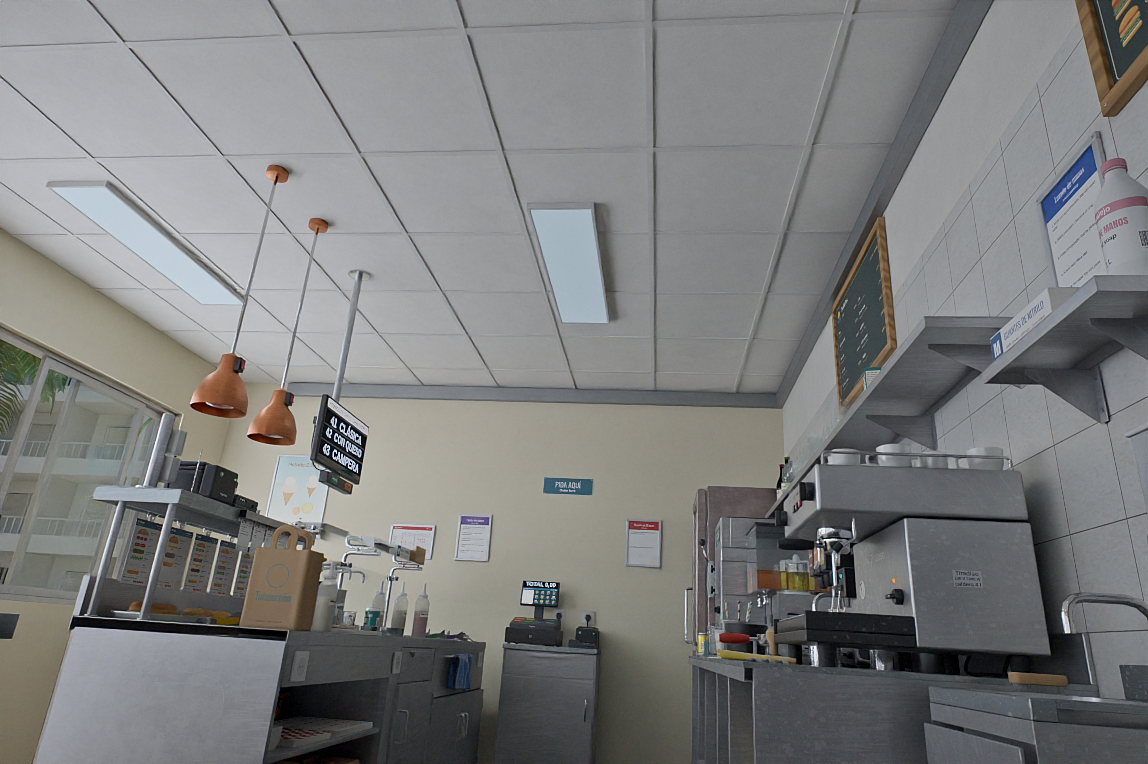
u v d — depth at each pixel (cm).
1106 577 141.1
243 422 566.9
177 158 303.3
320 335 477.3
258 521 267.1
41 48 249.0
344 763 262.3
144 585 243.2
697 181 296.6
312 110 270.8
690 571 490.5
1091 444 146.9
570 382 530.2
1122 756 96.1
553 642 449.2
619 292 391.9
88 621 222.8
